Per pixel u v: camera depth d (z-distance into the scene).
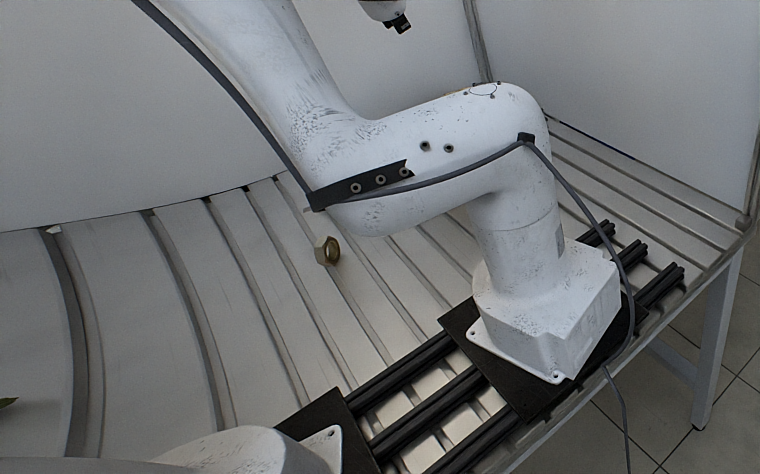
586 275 0.455
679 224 0.664
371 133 0.279
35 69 0.646
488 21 0.933
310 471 0.345
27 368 0.530
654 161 0.770
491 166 0.318
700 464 1.042
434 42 0.926
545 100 0.927
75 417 0.486
